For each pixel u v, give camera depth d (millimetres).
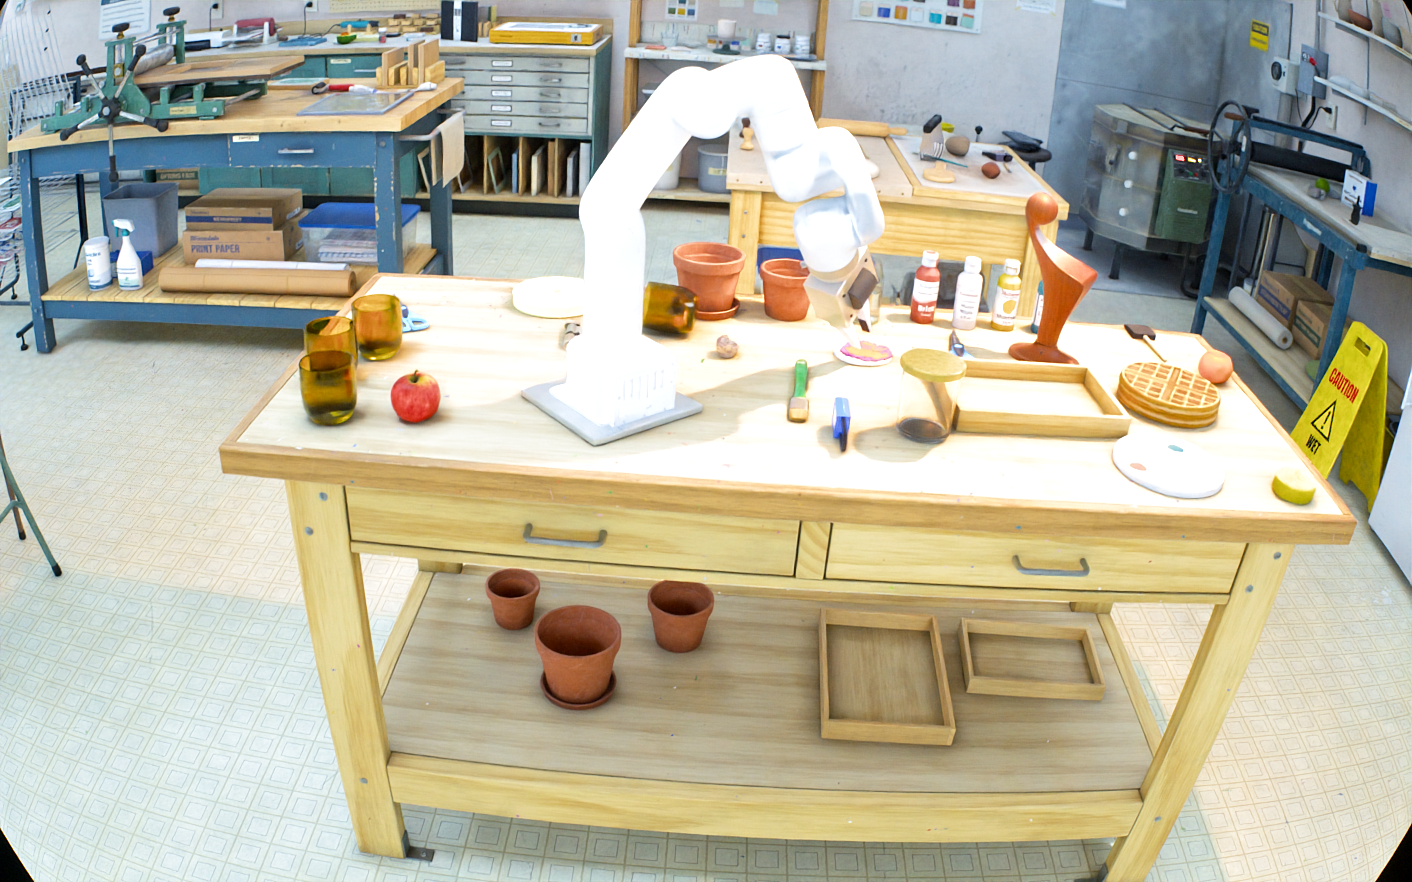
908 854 1833
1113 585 1420
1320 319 3625
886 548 1402
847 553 1407
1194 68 5299
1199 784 1978
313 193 5177
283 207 3779
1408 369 3494
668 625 1914
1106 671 1947
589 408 1425
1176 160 4577
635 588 2132
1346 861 1683
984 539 1391
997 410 1473
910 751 1744
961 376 1405
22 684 1953
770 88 1298
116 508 2658
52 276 4321
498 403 1477
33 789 1671
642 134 1426
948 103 5513
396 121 3091
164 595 2345
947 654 1987
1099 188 4953
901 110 5545
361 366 1561
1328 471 2920
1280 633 2457
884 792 1656
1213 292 4990
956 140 3350
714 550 1412
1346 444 3168
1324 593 2620
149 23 5358
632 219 1351
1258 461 1455
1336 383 2975
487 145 5124
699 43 5283
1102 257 5332
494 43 4911
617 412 1404
